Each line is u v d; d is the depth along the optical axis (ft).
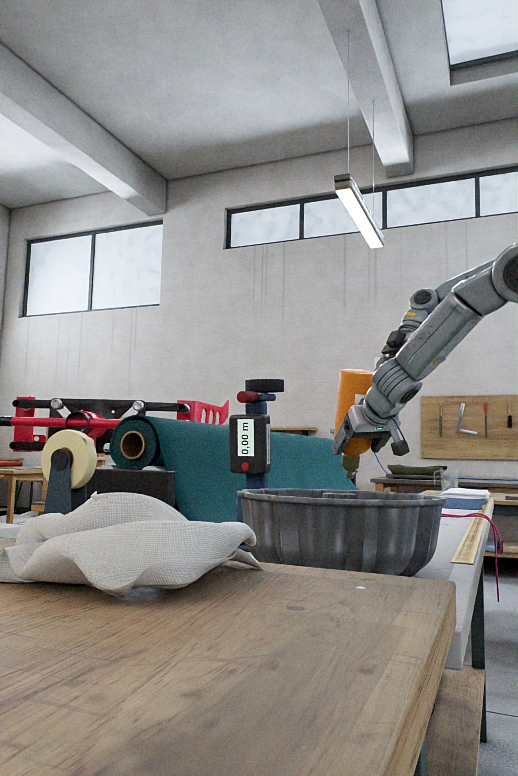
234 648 0.962
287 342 22.821
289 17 16.058
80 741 0.643
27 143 22.981
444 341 3.221
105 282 26.973
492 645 10.473
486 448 19.597
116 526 1.308
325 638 1.026
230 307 23.951
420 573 2.472
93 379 26.166
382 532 2.124
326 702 0.760
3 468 19.056
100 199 27.189
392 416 3.684
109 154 22.024
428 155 21.542
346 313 22.046
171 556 1.259
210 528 1.342
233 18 16.141
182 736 0.660
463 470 19.848
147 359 25.197
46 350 27.389
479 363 20.044
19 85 17.922
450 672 6.817
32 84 18.429
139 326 25.550
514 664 9.523
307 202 23.524
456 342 3.289
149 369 25.100
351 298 22.039
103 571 1.227
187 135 22.141
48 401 7.720
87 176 25.632
